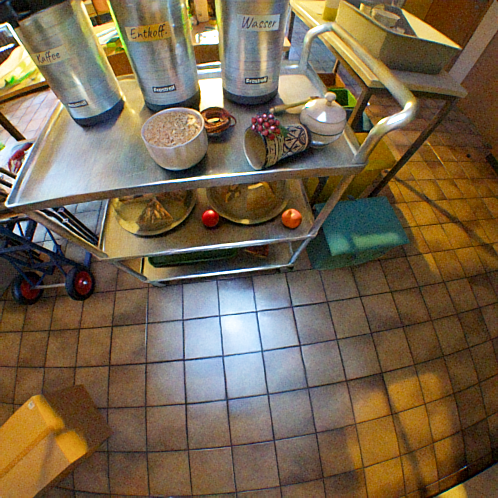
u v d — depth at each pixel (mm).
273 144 335
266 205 723
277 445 841
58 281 1165
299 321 1066
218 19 350
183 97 454
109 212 740
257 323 1066
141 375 965
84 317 1078
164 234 700
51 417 663
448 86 533
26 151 893
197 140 345
